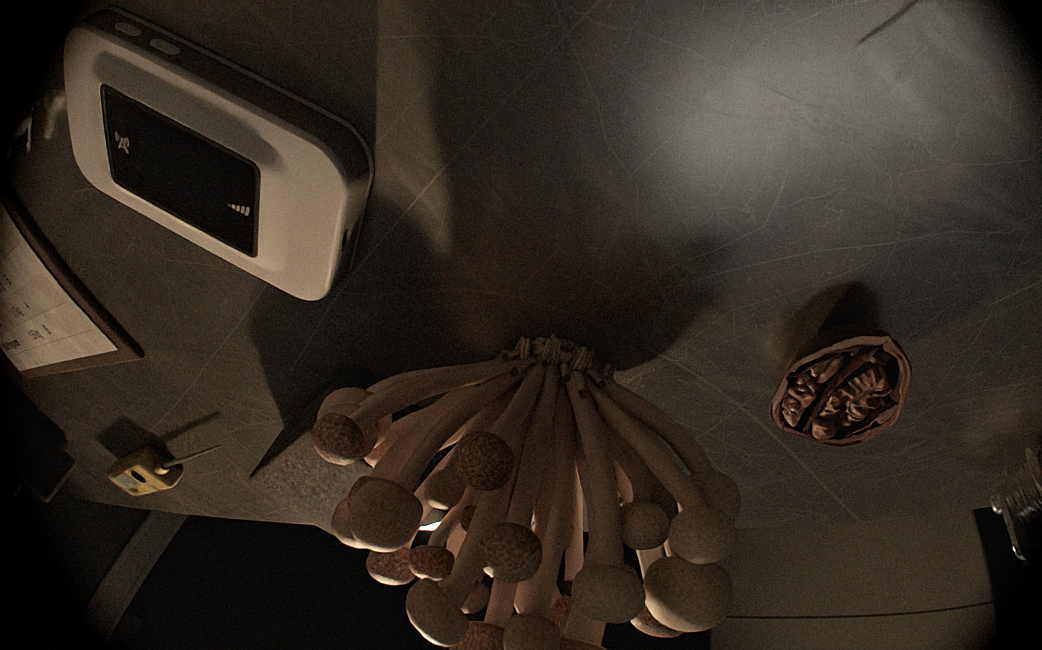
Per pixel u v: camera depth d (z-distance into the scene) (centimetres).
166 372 23.6
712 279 12.5
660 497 11.4
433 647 144.4
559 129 10.8
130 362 24.2
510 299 14.6
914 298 11.3
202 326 19.8
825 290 11.9
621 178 11.3
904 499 16.4
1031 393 12.2
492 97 10.7
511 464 9.9
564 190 11.8
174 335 20.9
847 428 12.8
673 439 12.1
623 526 10.0
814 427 12.8
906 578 88.0
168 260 17.4
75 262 19.4
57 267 19.4
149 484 32.9
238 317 18.6
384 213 13.6
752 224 11.2
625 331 14.3
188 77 10.5
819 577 96.7
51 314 22.4
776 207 10.8
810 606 93.3
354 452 10.4
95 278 19.7
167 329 20.8
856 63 8.5
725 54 9.1
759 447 16.3
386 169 12.6
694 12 8.7
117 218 16.6
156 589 88.6
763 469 17.1
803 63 8.8
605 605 8.3
